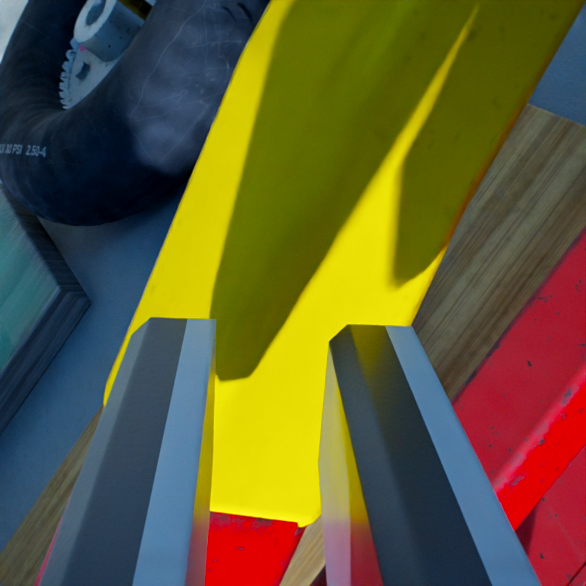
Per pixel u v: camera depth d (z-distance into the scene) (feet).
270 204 0.329
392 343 0.288
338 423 0.265
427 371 0.267
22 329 1.337
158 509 0.187
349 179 0.322
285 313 0.337
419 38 0.308
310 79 0.323
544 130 0.785
